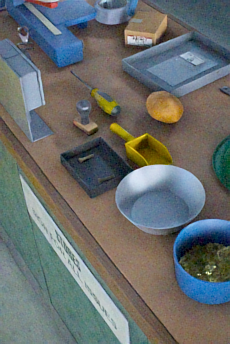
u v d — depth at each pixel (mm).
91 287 1209
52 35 1433
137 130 1216
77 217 1038
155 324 856
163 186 1066
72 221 1030
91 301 1269
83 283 1262
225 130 1198
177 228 961
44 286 1796
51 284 1677
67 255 1288
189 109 1261
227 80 1341
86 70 1410
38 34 1464
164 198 1055
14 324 1958
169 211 1030
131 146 1144
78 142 1199
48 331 1929
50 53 1428
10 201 1718
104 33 1551
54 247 1382
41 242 1535
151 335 858
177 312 870
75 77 1389
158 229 944
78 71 1409
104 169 1124
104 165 1133
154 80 1350
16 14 1596
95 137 1207
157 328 850
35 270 1841
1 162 1587
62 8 1544
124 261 955
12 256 2196
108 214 1038
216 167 1105
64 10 1533
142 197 1061
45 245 1501
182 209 1031
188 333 839
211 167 1114
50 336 1913
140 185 1059
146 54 1421
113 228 1012
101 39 1526
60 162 1155
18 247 1971
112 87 1345
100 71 1402
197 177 1096
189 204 1032
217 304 875
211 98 1288
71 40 1405
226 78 1347
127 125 1231
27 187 1380
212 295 849
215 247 939
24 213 1568
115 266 948
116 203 991
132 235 997
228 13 3617
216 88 1317
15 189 1559
